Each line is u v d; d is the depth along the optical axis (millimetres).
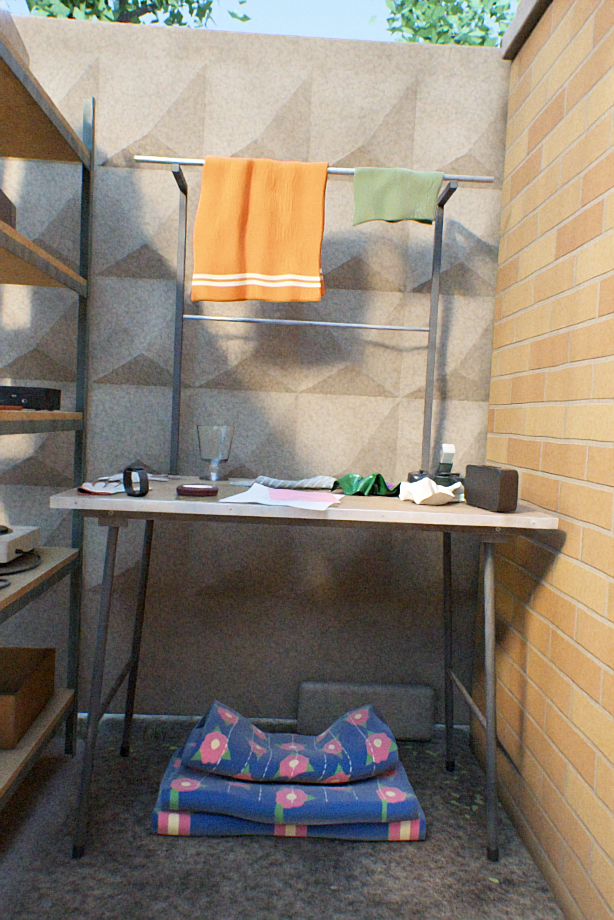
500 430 2065
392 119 2167
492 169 2184
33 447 2173
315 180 1922
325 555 2227
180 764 1806
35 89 1532
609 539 1365
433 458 2220
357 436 2214
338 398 2223
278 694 2271
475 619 2277
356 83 2168
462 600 2265
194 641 2253
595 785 1382
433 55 2176
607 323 1416
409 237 2203
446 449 1850
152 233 2150
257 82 2156
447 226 2187
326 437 2210
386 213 1941
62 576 1876
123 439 2187
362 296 2207
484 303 2219
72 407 2190
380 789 1741
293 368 2211
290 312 2198
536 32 1924
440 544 2241
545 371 1734
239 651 2260
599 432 1428
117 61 2145
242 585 2233
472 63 2181
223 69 2156
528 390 1847
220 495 1638
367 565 2240
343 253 2175
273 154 2156
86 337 1990
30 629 2235
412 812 1687
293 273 1937
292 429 2223
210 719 1809
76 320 2177
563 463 1600
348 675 2275
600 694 1376
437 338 2203
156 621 2246
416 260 2203
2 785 1533
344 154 2161
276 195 1931
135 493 1563
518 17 1982
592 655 1416
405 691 2246
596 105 1520
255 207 1925
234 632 2256
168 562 2224
